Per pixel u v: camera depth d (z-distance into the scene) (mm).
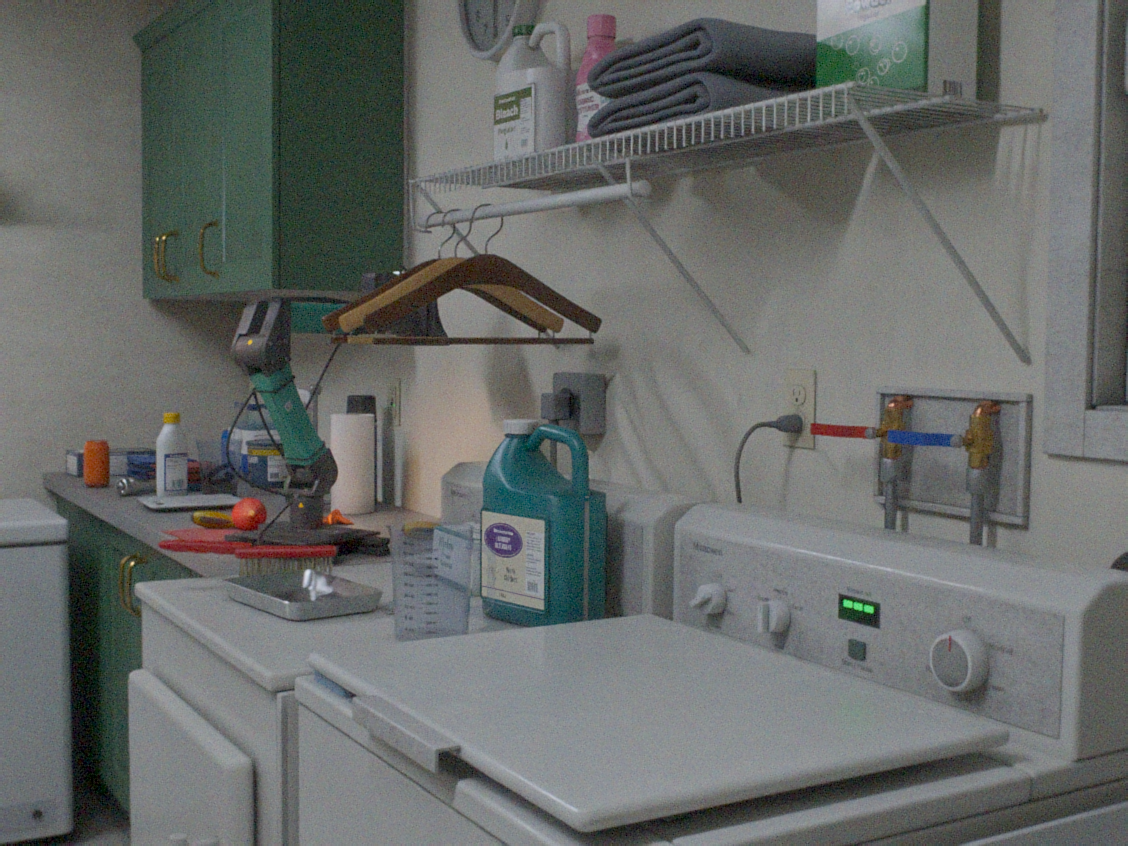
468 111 2934
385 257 3189
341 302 2477
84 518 3673
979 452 1673
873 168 1879
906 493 1835
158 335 4138
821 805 1200
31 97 3912
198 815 1822
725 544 1800
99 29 3995
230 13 3277
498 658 1584
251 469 3608
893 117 1695
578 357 2567
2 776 3397
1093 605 1324
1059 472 1622
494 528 1960
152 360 4133
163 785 1980
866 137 1861
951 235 1760
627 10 2395
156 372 4141
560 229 2612
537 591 1896
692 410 2258
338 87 3105
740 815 1174
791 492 2047
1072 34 1574
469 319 2953
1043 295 1636
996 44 1687
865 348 1902
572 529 1887
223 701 1852
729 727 1313
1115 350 1588
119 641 3351
